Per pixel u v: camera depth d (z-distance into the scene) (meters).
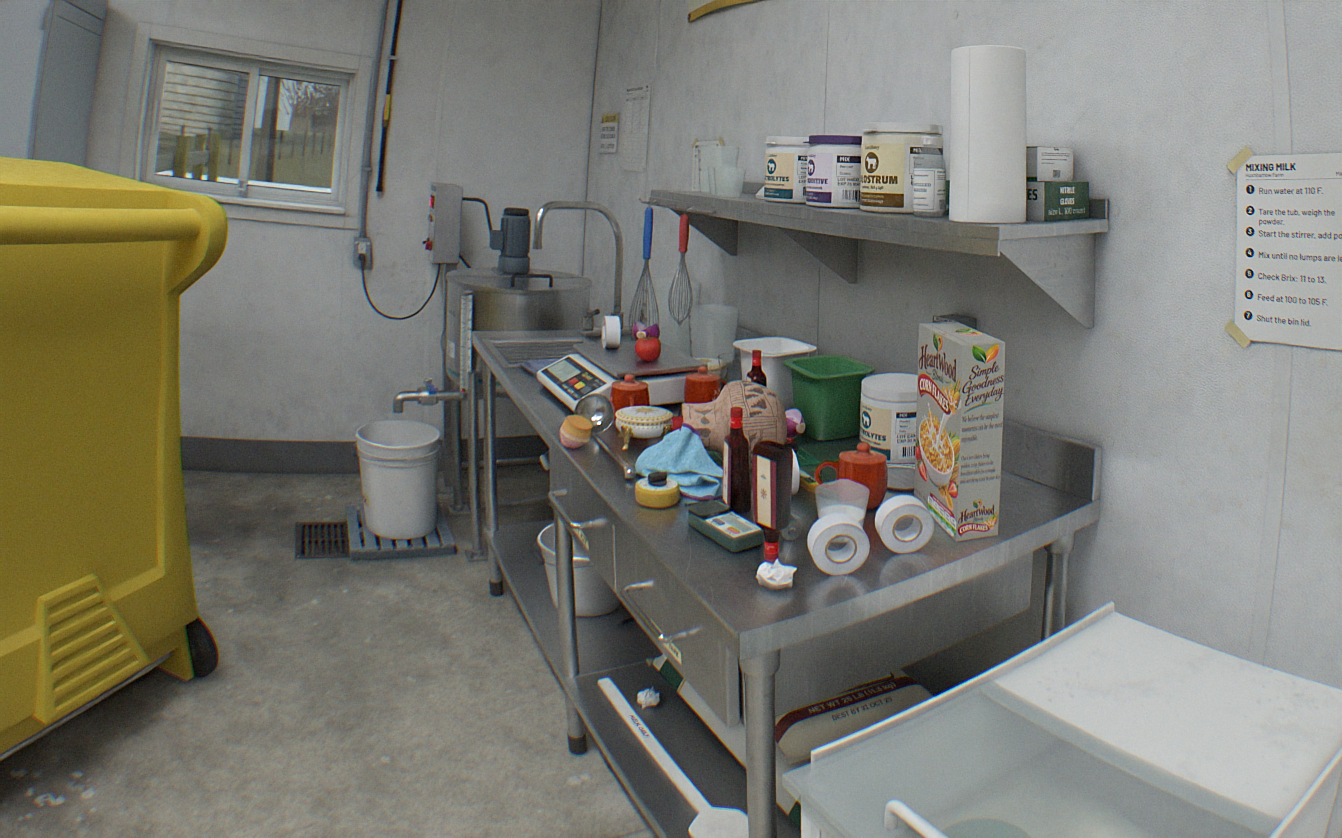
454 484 2.472
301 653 1.354
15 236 0.838
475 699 1.389
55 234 0.928
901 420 1.369
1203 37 1.196
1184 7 1.233
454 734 1.235
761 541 0.988
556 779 1.166
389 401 2.739
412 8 3.117
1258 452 0.979
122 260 1.179
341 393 2.621
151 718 0.894
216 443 2.237
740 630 0.754
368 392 2.693
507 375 1.725
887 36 1.852
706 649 0.815
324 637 1.458
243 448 2.302
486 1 3.336
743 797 1.007
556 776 1.176
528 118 3.376
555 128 3.449
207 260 1.328
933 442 1.145
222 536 1.776
